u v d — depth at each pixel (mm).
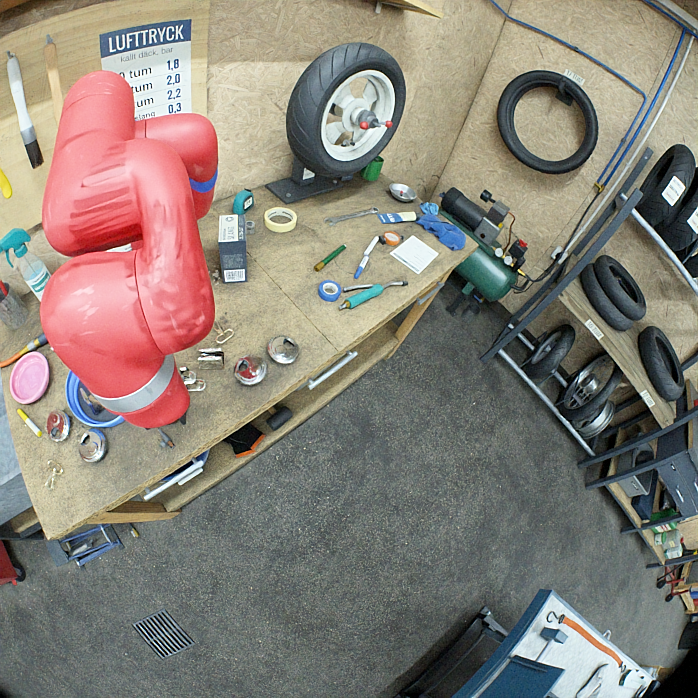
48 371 458
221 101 648
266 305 691
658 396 865
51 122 366
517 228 1662
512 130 1278
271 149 893
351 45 516
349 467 1307
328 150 720
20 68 227
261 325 658
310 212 929
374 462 1338
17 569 519
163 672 510
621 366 1024
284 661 685
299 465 1277
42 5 164
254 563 971
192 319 171
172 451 466
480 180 1702
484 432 1506
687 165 451
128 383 172
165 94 520
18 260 502
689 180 466
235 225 636
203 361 556
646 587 698
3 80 214
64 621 493
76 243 165
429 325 1897
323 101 569
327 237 869
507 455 1433
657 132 667
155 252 157
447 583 985
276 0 481
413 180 1700
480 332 1945
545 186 1378
